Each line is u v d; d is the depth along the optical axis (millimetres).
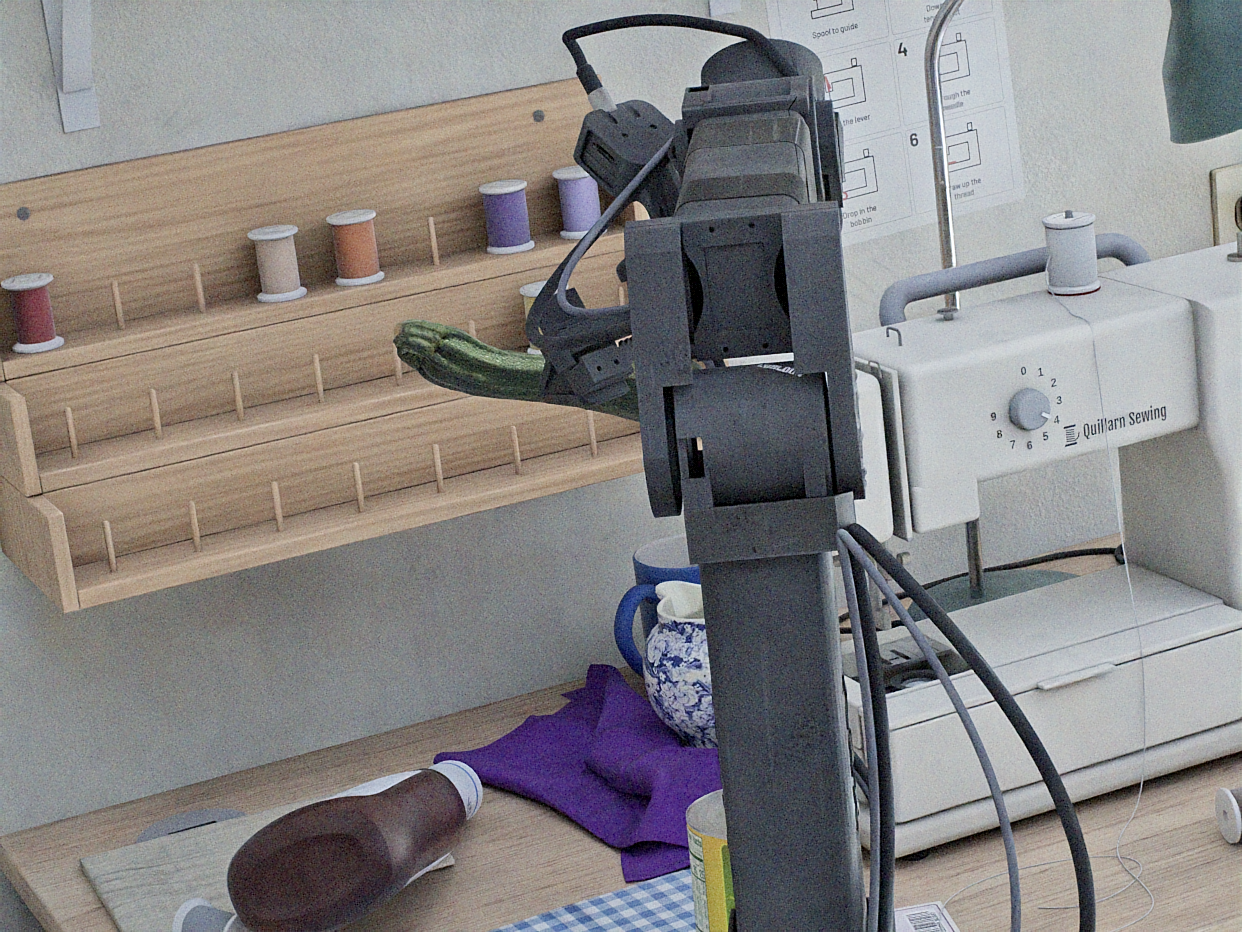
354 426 1858
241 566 1792
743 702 1168
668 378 1146
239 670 1978
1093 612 1794
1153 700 1736
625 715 1934
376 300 1901
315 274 1933
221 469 1826
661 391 1147
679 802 1761
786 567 1155
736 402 1146
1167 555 1838
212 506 1829
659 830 1740
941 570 2202
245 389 1875
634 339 1147
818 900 1181
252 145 1896
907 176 2119
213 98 1889
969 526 2038
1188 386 1745
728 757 1174
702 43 2029
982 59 2126
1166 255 2231
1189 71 1911
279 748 2002
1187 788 1757
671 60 2022
